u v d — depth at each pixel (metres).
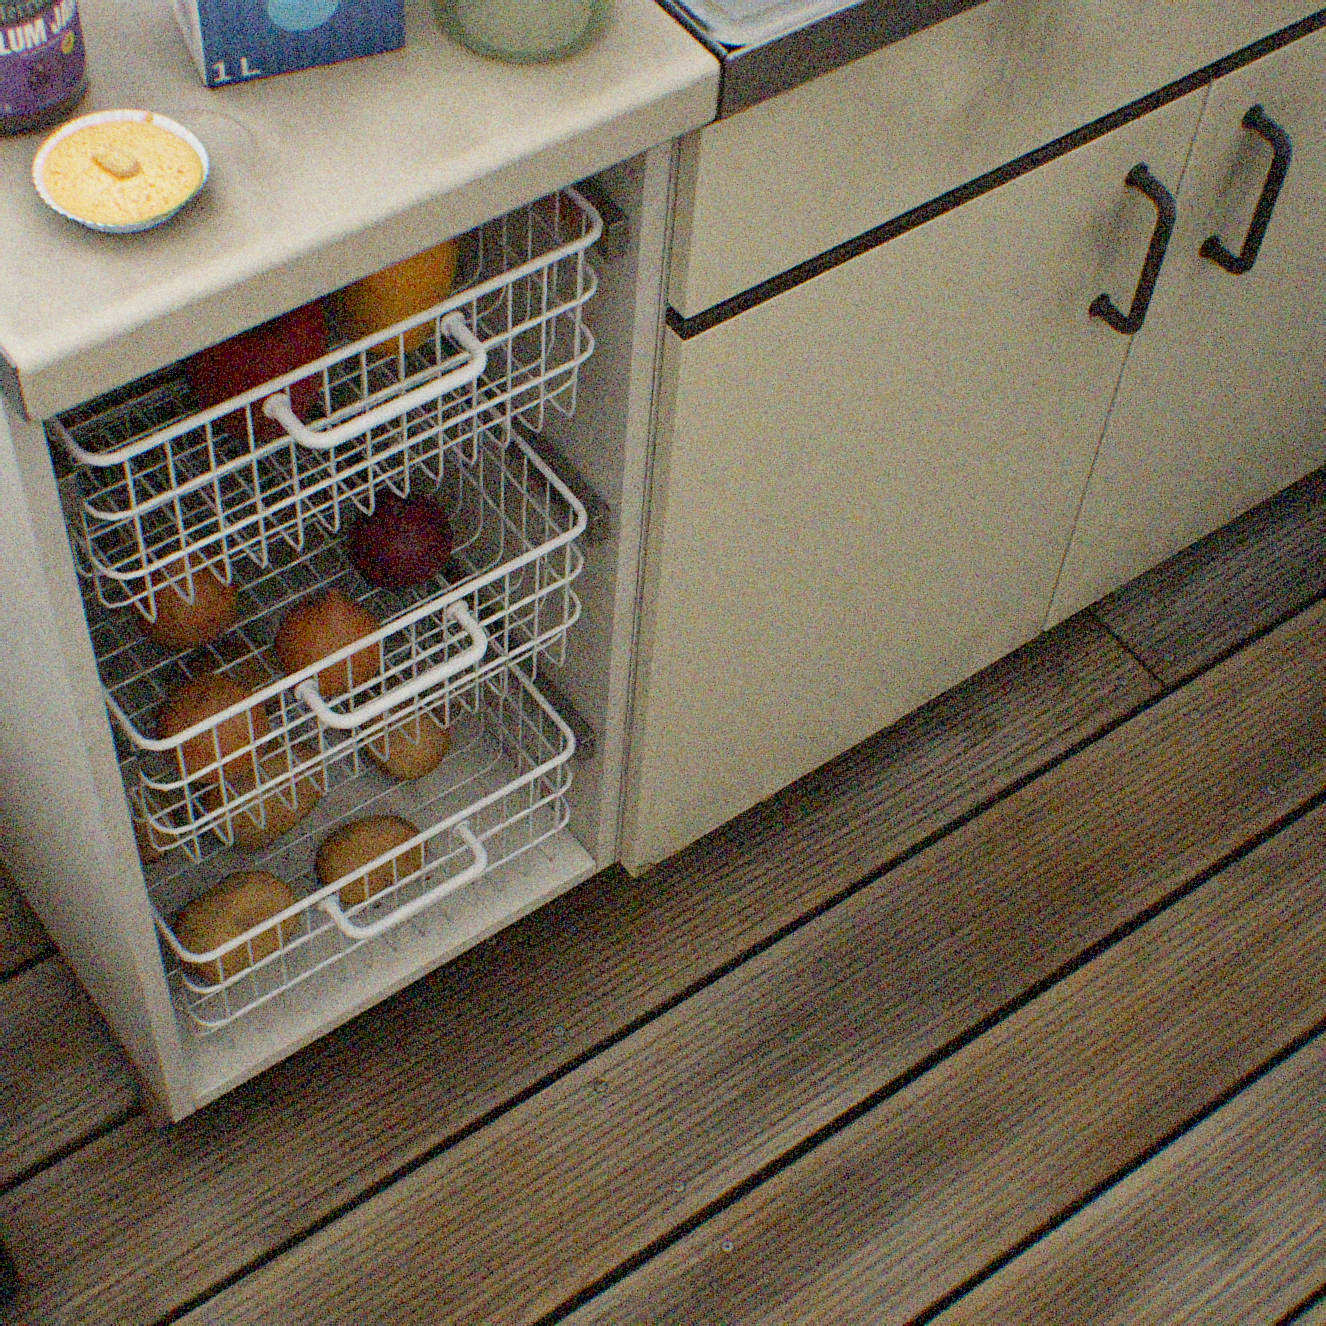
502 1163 1.682
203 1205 1.649
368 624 1.438
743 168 1.194
